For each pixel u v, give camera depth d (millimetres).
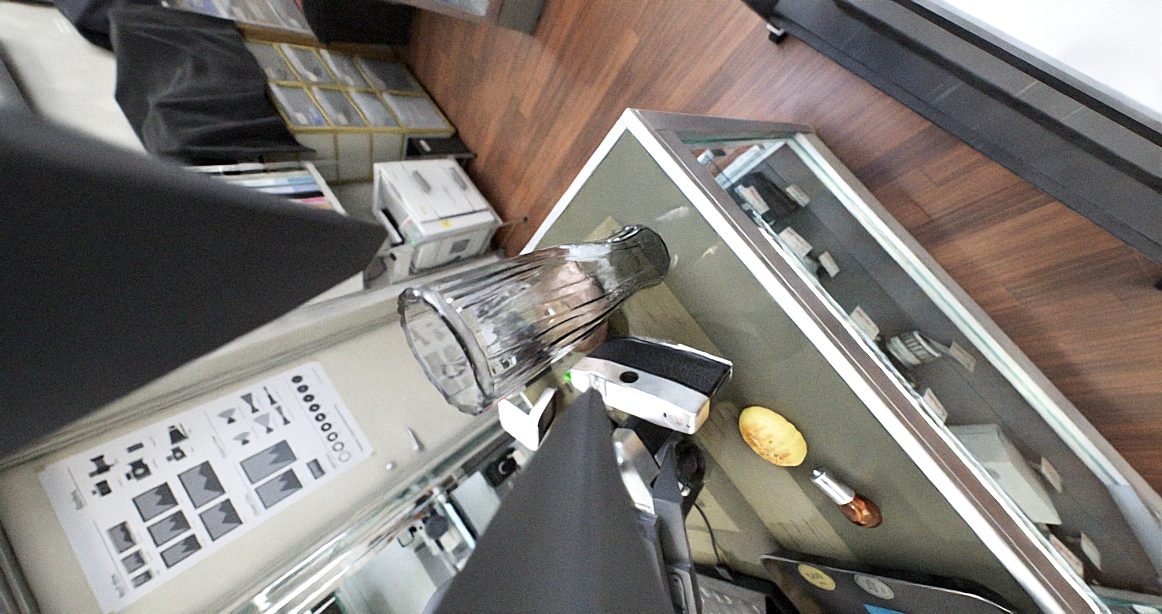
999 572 205
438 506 1192
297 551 1117
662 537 232
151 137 1082
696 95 953
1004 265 702
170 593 991
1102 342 658
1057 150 491
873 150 761
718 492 343
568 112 1263
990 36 126
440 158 1619
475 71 1500
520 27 1174
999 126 516
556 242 351
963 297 657
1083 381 695
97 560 958
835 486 238
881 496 234
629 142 250
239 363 1235
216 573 1050
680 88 974
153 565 1000
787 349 235
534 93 1332
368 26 1569
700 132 306
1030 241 666
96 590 934
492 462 1134
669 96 1002
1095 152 452
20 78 1215
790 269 241
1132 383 655
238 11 1416
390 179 1364
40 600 888
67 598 908
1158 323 608
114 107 1320
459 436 1555
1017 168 529
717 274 247
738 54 852
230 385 1280
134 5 1207
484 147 1677
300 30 1541
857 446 231
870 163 773
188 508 1085
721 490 339
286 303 59
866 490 239
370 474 1358
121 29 1149
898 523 233
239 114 1170
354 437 1390
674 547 228
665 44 953
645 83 1033
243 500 1152
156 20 1212
